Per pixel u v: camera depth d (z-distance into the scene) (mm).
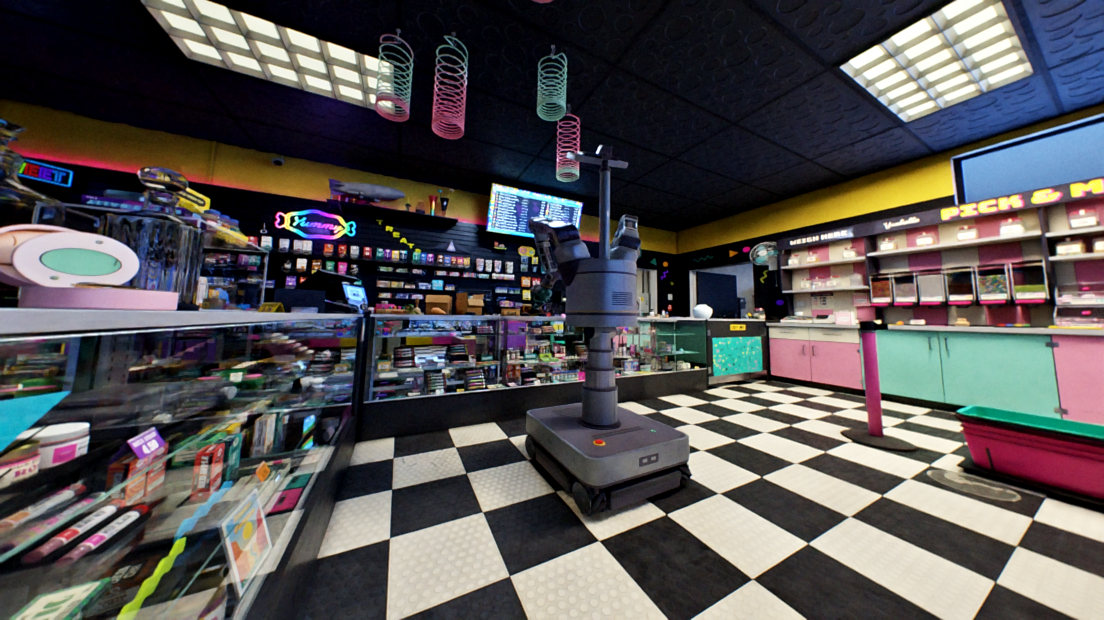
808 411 2349
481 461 1473
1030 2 1492
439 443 1674
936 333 2425
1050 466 1251
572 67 1918
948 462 1527
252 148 2893
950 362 2355
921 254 2876
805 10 1546
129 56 1878
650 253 5172
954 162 2782
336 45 1774
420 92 2154
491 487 1251
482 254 3823
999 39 1695
